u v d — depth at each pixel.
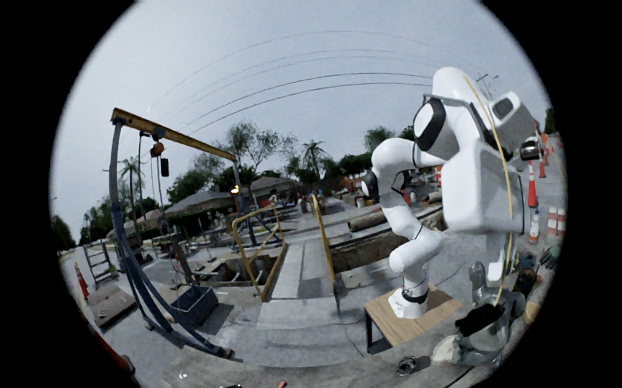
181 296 1.235
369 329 0.600
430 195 3.563
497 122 0.053
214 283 2.025
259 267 3.126
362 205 6.035
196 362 0.177
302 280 1.898
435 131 0.168
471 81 0.079
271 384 0.162
